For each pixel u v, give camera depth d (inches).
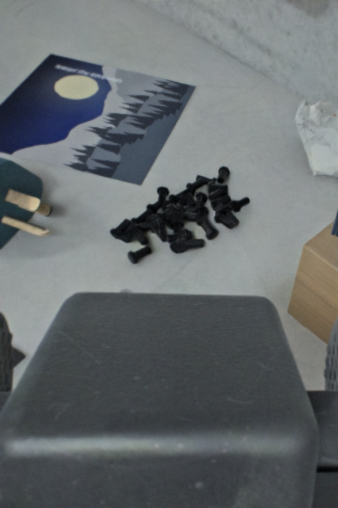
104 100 15.52
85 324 2.76
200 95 16.30
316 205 13.78
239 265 12.20
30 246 11.85
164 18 19.03
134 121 15.07
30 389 2.19
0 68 15.95
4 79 15.63
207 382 2.33
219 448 2.06
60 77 15.98
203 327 2.83
